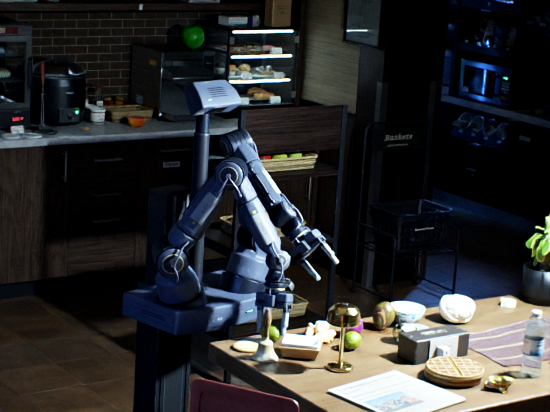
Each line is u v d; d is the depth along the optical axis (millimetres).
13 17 7940
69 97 7771
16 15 7948
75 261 7800
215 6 8391
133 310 4614
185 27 8269
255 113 6061
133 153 7852
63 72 7736
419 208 8274
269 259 4410
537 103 10001
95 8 7950
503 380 4122
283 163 6267
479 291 8378
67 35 8153
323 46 8488
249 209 4392
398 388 4083
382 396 4013
